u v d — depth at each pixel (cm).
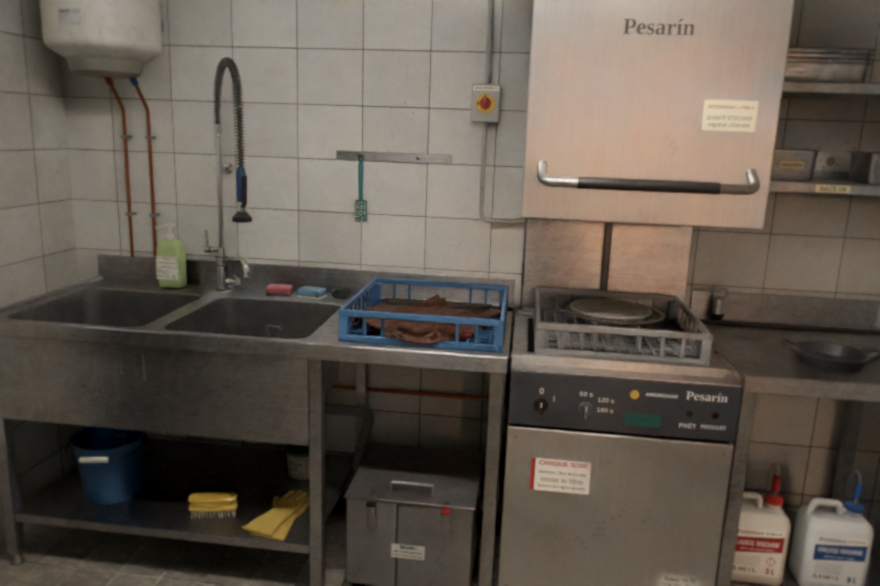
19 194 251.5
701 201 181.0
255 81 261.2
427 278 267.6
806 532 214.7
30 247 258.8
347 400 283.9
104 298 269.4
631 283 254.1
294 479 265.5
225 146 268.0
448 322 206.5
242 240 275.2
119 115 270.9
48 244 268.6
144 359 216.5
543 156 183.7
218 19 258.1
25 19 249.2
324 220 269.1
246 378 213.4
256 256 275.8
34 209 259.7
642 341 221.8
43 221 265.0
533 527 206.7
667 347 214.1
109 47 230.8
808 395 190.0
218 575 239.0
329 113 260.2
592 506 202.9
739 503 202.1
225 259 262.2
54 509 239.3
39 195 261.9
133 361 217.2
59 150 271.5
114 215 280.0
